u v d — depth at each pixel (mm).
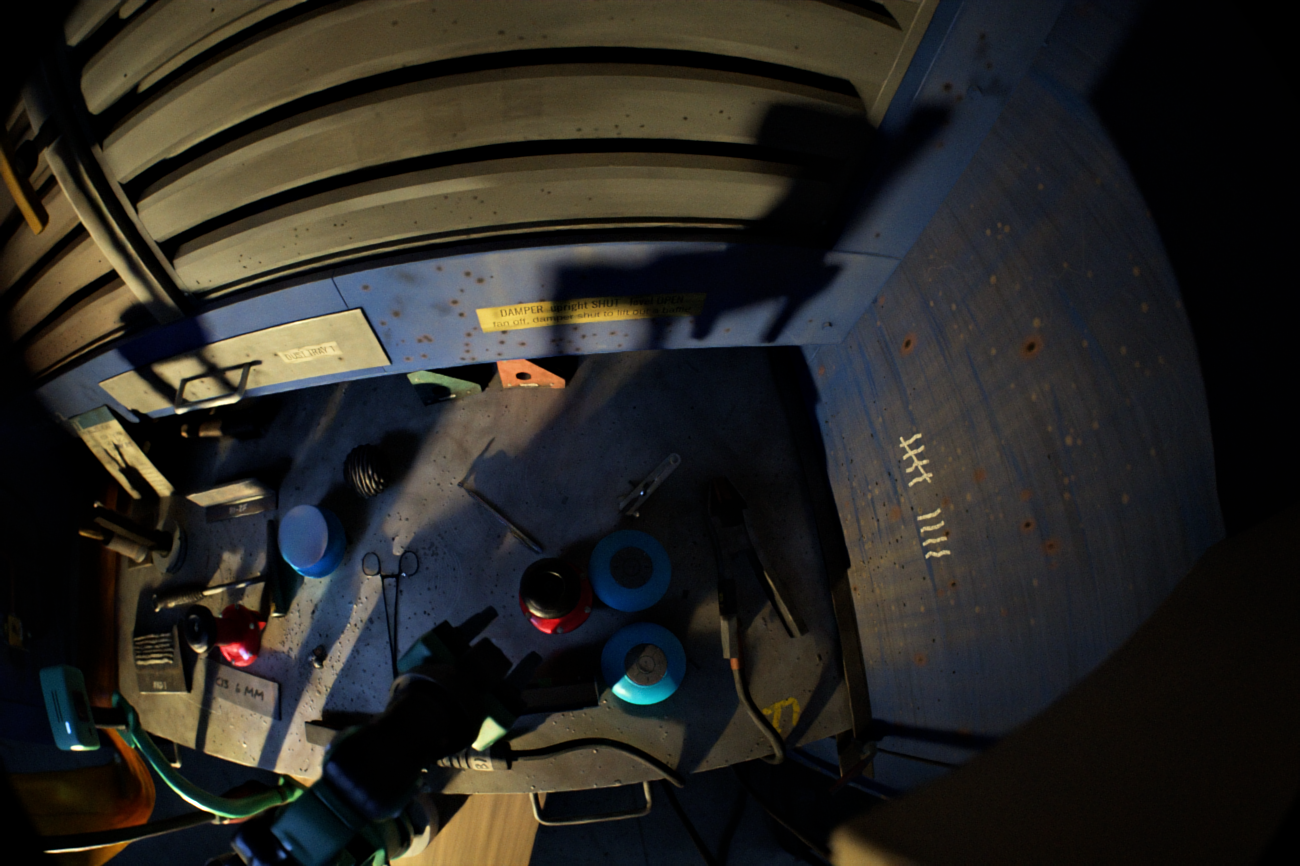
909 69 219
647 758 444
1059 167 198
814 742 634
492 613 341
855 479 535
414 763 179
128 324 251
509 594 512
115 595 369
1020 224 251
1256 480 91
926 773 369
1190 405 139
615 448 596
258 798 338
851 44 206
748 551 566
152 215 175
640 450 600
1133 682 60
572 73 224
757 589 552
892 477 463
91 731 136
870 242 368
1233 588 56
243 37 127
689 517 575
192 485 477
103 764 589
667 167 304
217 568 446
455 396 588
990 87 205
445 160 292
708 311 442
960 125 243
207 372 338
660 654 456
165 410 366
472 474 558
